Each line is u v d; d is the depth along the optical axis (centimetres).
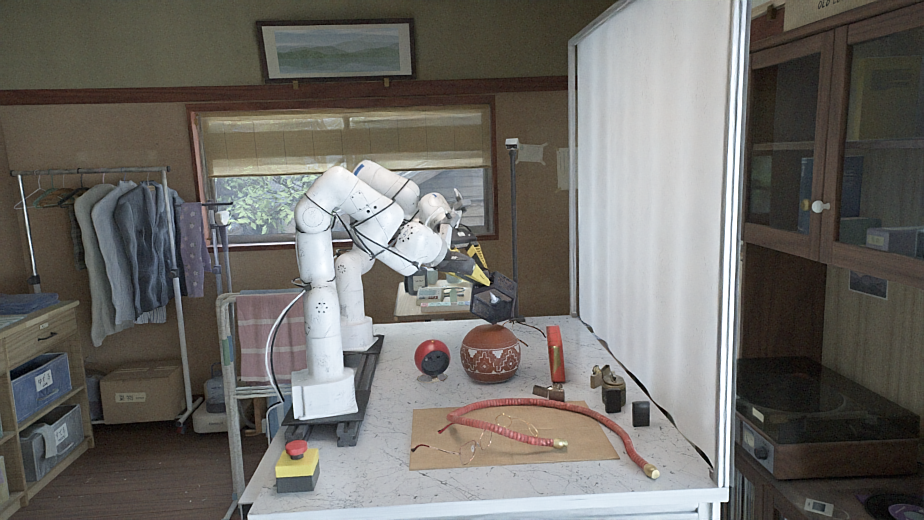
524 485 120.2
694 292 130.0
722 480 117.7
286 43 360.2
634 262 170.2
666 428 142.1
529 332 219.0
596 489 118.0
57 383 321.4
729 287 111.5
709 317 124.8
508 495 117.0
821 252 148.2
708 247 123.7
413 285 331.0
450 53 373.1
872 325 171.1
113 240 335.0
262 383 267.3
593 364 184.8
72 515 282.0
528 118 381.7
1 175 363.6
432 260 149.1
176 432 352.2
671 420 243.0
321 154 380.6
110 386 350.6
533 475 123.7
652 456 129.7
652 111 151.8
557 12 372.6
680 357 138.1
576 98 381.3
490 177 392.2
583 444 134.8
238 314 259.7
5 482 281.8
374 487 121.6
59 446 315.7
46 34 360.0
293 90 369.6
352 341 190.6
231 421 267.8
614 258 186.9
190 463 323.6
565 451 132.0
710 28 118.9
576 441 136.3
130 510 283.4
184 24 362.8
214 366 396.2
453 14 369.6
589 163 214.4
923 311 153.9
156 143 372.5
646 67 154.6
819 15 147.1
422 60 372.9
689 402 135.0
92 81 365.2
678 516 119.1
